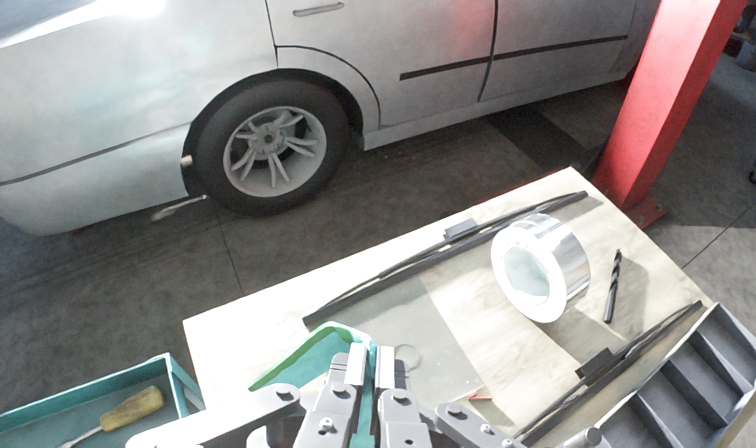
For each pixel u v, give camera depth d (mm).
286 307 558
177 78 1222
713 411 399
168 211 1884
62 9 1107
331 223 1825
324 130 1664
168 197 1505
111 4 1076
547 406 455
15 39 974
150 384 514
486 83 1860
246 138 1709
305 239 1763
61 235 1779
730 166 2148
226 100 1382
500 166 2090
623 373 475
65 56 1035
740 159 2205
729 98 2809
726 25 1139
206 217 1855
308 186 1816
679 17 1161
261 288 1593
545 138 2235
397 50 1513
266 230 1799
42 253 1699
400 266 591
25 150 1118
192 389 550
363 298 567
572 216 671
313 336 183
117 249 1722
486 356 505
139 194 1430
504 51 1750
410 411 126
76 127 1156
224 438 104
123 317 1485
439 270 599
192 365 1363
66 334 1416
